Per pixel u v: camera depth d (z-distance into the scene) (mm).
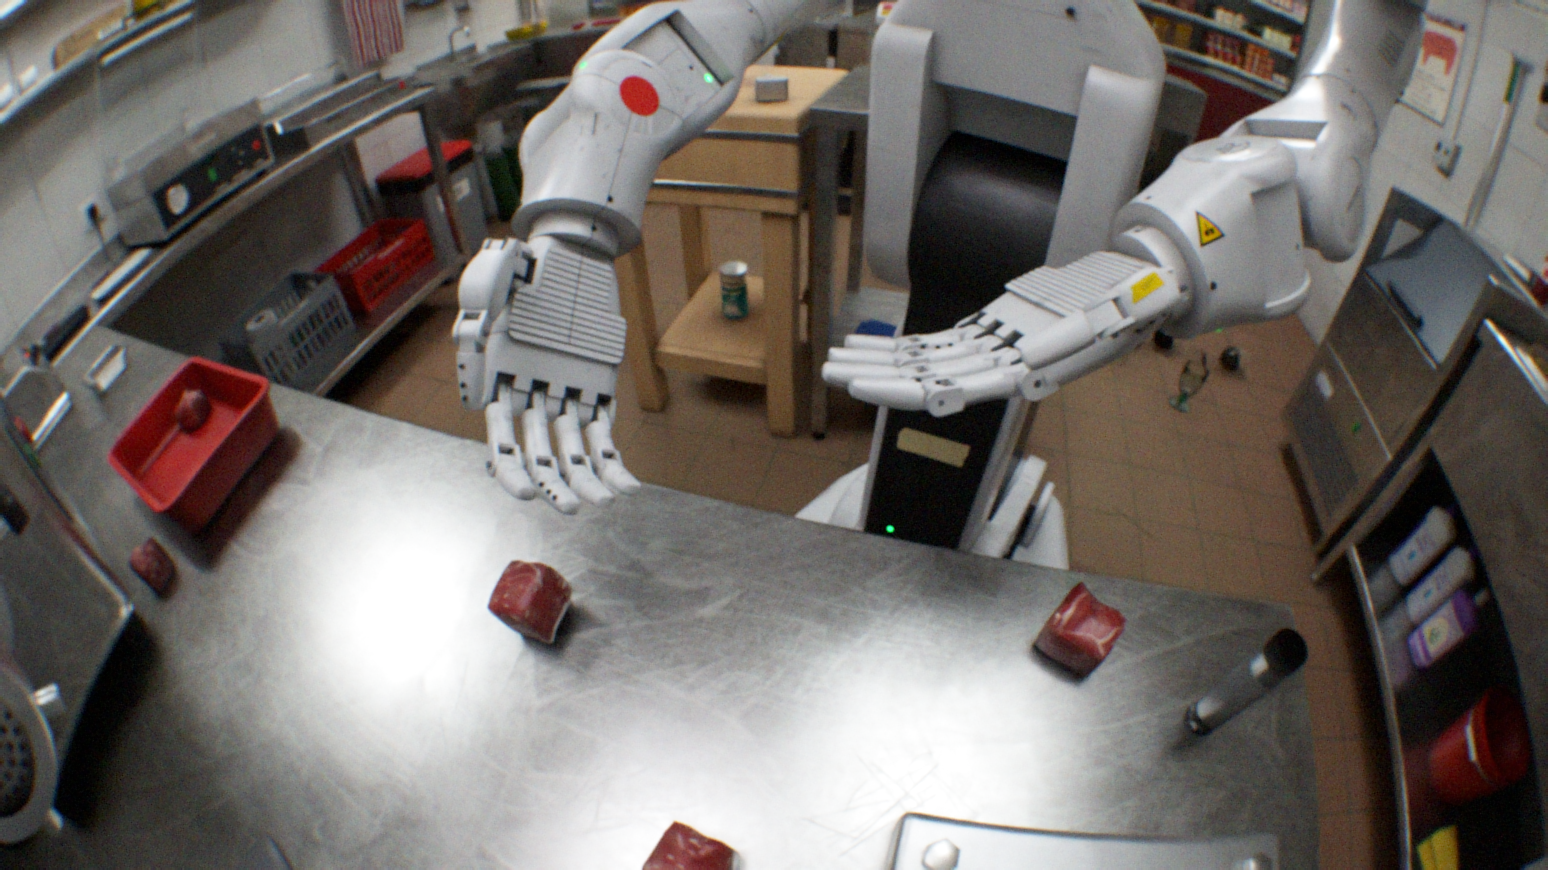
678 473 1581
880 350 301
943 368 271
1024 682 291
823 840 236
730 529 358
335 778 223
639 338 1551
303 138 1173
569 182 292
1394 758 782
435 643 291
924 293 499
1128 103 304
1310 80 285
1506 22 638
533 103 2534
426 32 1926
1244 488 1576
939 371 270
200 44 913
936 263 463
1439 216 997
